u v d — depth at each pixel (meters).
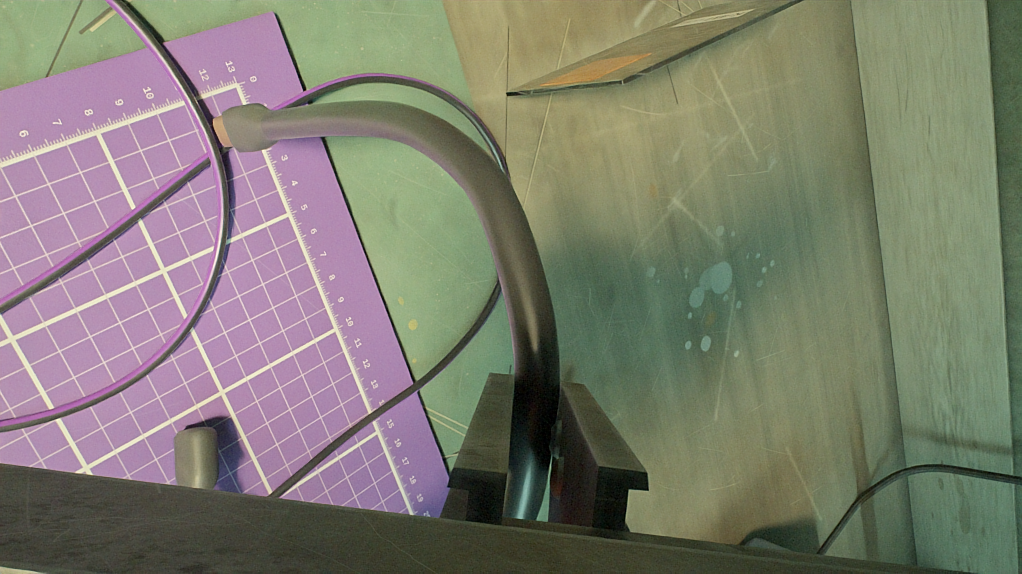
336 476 0.330
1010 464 0.613
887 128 0.566
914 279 0.603
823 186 0.551
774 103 0.503
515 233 0.138
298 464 0.318
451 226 0.357
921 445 0.666
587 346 0.422
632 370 0.447
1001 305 0.563
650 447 0.465
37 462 0.259
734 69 0.474
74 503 0.051
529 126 0.379
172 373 0.283
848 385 0.607
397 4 0.327
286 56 0.296
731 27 0.340
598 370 0.429
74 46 0.256
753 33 0.481
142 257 0.272
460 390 0.371
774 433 0.548
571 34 0.389
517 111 0.374
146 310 0.275
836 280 0.577
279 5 0.297
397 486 0.350
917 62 0.531
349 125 0.178
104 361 0.268
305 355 0.315
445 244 0.356
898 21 0.528
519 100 0.374
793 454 0.567
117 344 0.270
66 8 0.253
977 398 0.609
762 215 0.509
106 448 0.272
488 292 0.375
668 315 0.461
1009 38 0.490
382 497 0.345
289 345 0.310
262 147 0.225
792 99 0.515
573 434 0.104
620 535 0.071
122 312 0.270
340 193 0.316
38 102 0.247
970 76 0.511
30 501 0.050
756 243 0.508
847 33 0.548
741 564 0.055
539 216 0.390
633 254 0.436
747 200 0.497
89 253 0.258
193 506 0.054
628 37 0.414
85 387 0.265
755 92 0.489
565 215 0.401
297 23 0.302
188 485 0.273
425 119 0.157
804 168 0.534
